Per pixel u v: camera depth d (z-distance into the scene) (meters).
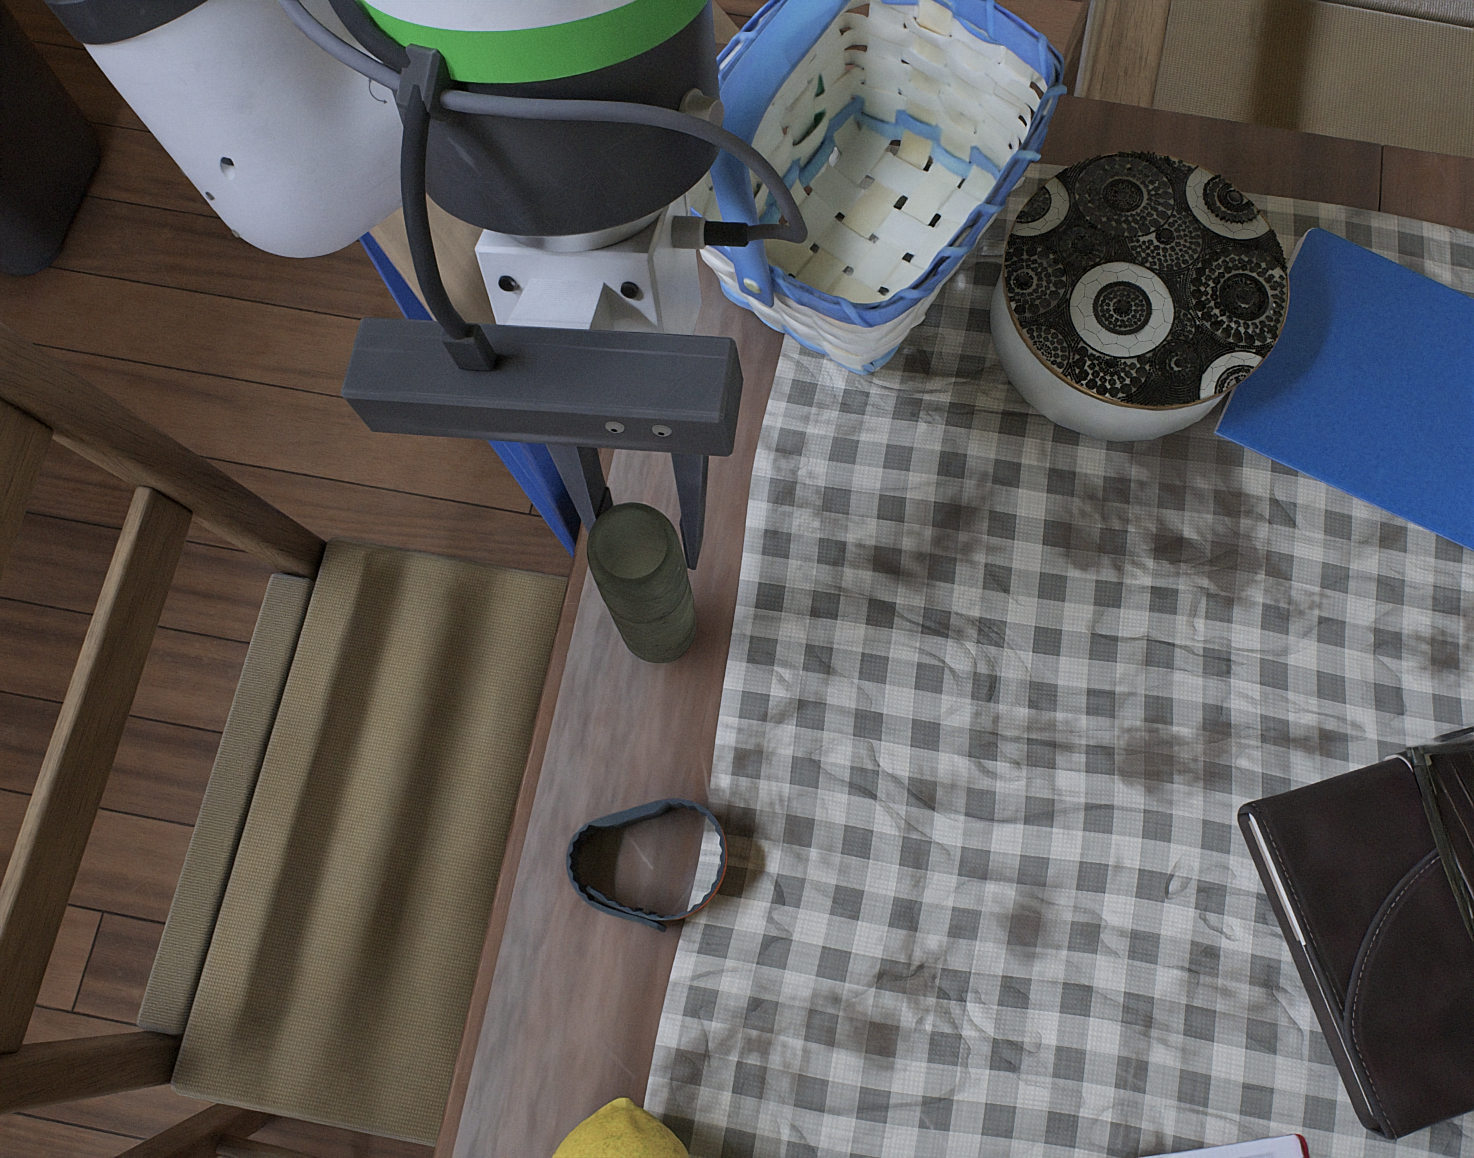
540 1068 0.580
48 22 1.641
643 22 0.320
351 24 0.320
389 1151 1.269
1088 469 0.660
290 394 1.497
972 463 0.661
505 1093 0.577
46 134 1.458
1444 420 0.661
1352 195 0.706
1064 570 0.645
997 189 0.567
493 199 0.354
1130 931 0.596
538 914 0.599
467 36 0.311
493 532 1.449
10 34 1.360
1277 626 0.637
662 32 0.327
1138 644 0.634
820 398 0.670
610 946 0.595
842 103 0.686
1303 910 0.573
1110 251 0.626
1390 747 0.620
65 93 1.486
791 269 0.688
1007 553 0.647
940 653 0.633
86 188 1.573
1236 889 0.601
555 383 0.372
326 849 0.901
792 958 0.592
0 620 1.421
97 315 1.525
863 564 0.645
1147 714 0.624
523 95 0.325
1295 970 0.591
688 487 0.504
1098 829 0.609
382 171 0.682
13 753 1.379
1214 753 0.619
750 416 0.669
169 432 1.483
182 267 1.543
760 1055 0.580
